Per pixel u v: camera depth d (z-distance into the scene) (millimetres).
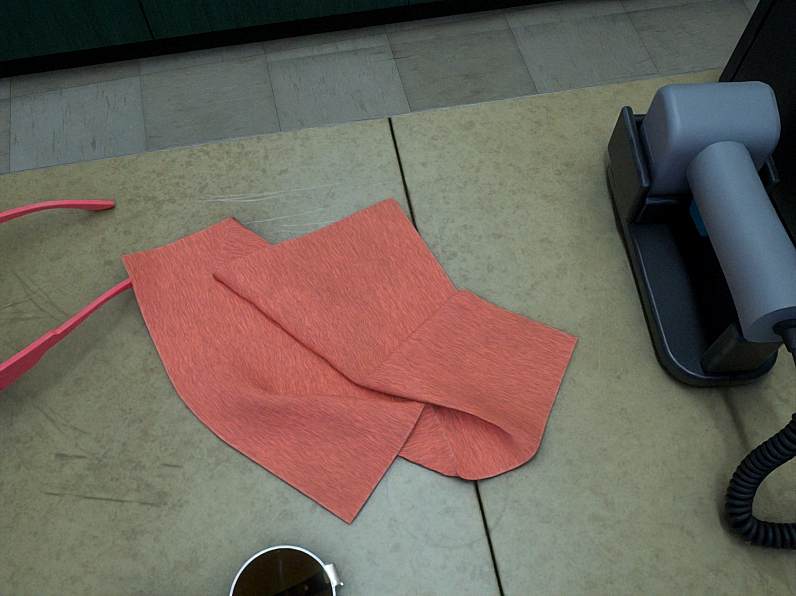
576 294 480
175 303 476
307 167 527
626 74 1795
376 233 500
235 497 421
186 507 418
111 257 494
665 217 479
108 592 398
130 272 471
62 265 491
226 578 401
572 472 427
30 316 474
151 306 472
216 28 1729
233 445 433
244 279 472
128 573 402
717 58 1819
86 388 451
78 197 516
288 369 455
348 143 537
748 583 399
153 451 433
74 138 1711
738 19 1881
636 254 477
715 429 438
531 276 486
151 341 466
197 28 1719
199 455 432
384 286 481
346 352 448
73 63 1801
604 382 452
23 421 442
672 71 1800
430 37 1854
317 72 1802
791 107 468
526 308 475
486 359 457
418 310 473
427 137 539
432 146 536
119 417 443
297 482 423
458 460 428
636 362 458
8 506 419
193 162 530
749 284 376
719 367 428
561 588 398
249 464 430
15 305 478
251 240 489
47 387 452
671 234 482
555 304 477
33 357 438
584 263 490
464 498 420
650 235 481
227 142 538
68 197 516
